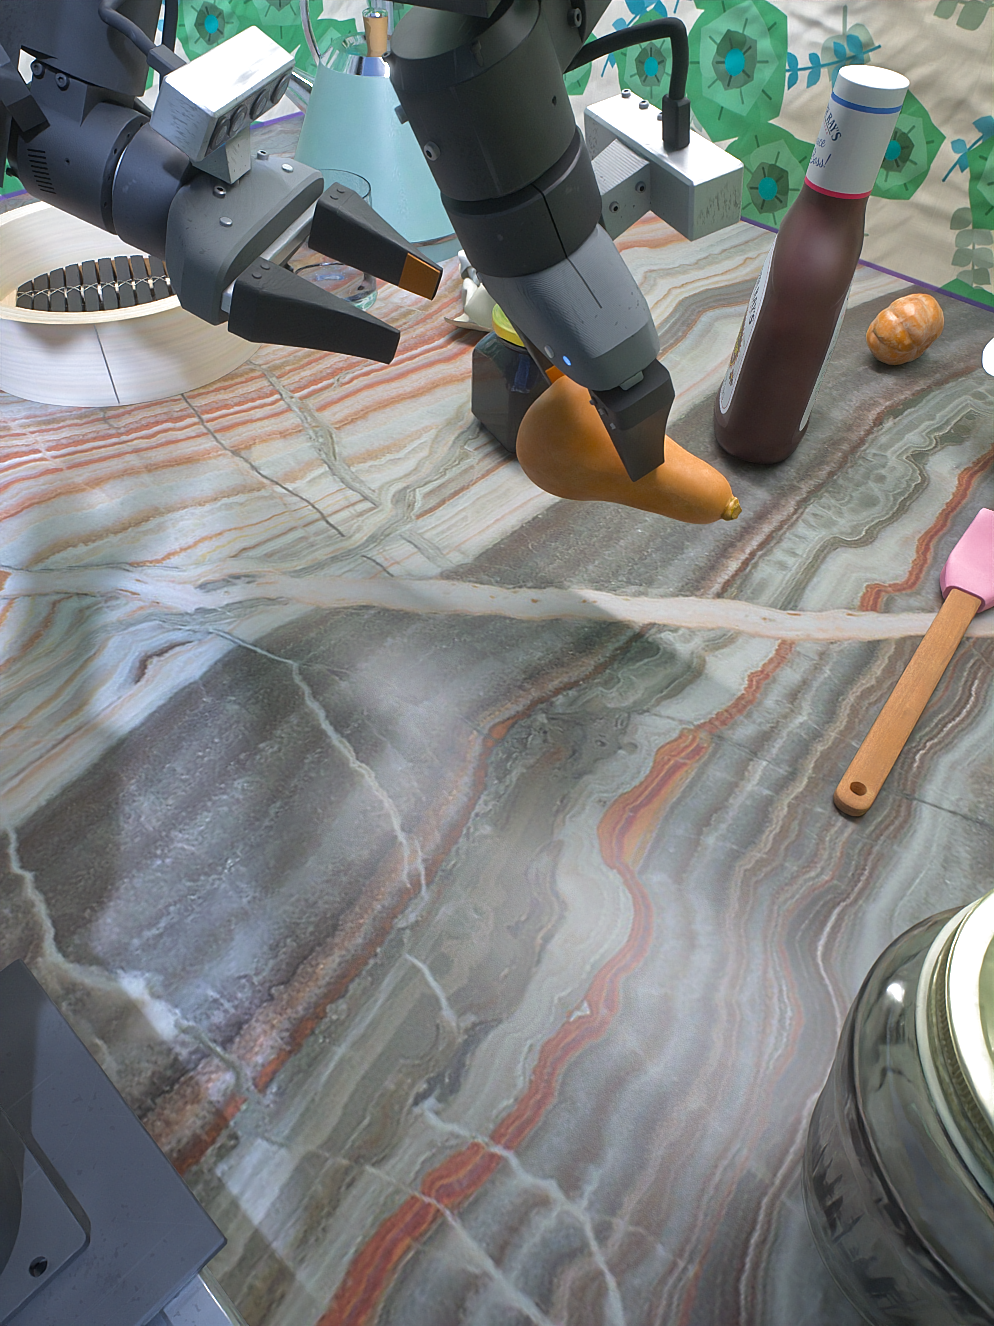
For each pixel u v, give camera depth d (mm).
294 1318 325
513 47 314
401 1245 341
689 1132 369
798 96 864
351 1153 361
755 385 620
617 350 378
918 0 759
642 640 553
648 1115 373
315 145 834
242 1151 361
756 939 426
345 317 445
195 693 516
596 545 610
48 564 585
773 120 891
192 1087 376
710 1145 366
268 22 1058
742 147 926
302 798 471
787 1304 332
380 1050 388
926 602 582
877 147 538
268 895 434
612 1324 326
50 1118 324
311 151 839
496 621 560
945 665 529
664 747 499
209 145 408
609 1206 351
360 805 469
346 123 810
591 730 506
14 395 712
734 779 486
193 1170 356
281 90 454
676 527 625
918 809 476
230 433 686
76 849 448
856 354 787
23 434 678
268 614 560
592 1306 330
